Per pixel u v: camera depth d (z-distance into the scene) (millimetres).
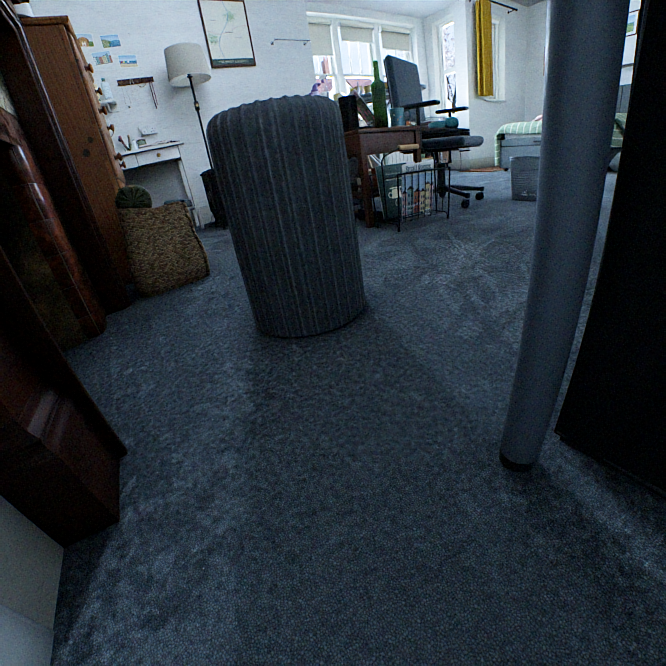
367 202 1598
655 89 191
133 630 258
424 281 938
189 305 1048
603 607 227
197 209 2624
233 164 571
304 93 3067
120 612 273
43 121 807
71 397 398
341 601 272
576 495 323
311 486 398
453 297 820
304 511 366
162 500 396
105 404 608
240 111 516
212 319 914
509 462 365
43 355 368
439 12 3981
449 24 4078
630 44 3466
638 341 266
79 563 320
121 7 2028
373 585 282
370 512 355
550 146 206
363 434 467
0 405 269
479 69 4052
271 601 278
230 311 946
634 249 245
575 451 373
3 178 677
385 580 285
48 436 310
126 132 2384
